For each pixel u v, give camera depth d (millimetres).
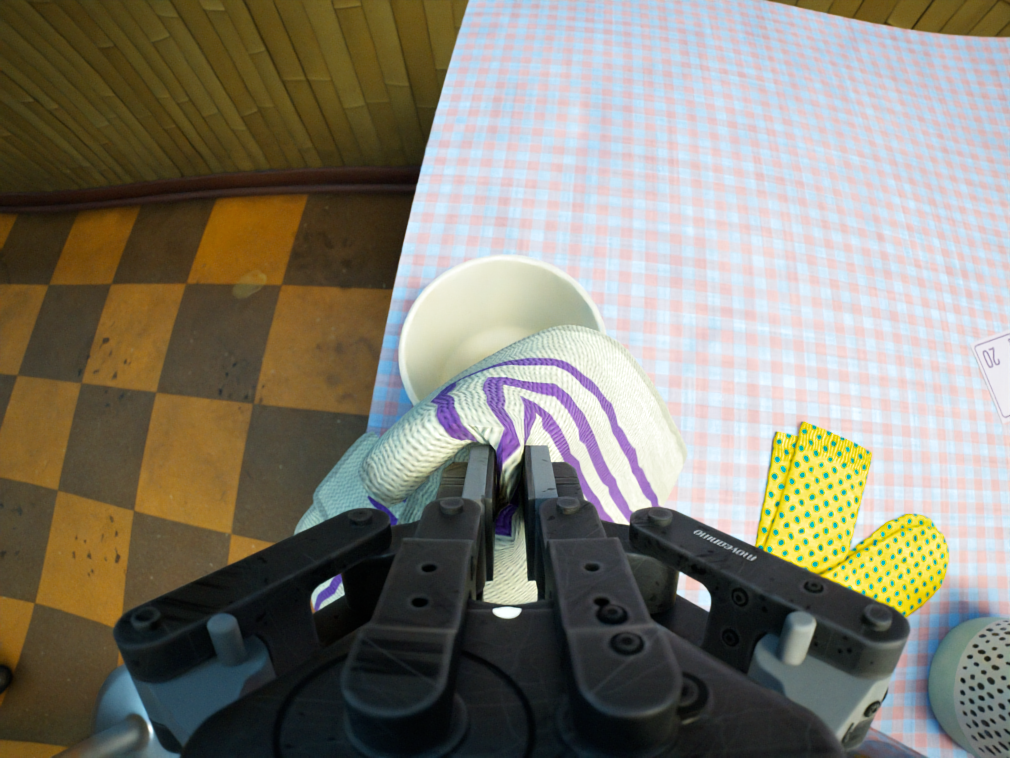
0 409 1216
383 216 1323
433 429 147
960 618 279
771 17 433
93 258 1344
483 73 408
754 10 436
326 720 57
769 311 342
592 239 360
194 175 1296
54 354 1258
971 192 372
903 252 354
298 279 1282
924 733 260
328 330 1240
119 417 1197
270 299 1270
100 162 1205
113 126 1073
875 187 372
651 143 383
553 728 58
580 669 57
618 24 426
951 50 423
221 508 1129
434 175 379
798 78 406
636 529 105
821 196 368
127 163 1221
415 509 261
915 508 302
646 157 379
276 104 1047
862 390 325
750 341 337
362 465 163
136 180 1301
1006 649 227
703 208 365
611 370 213
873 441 315
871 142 386
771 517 303
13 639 1037
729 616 88
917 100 402
